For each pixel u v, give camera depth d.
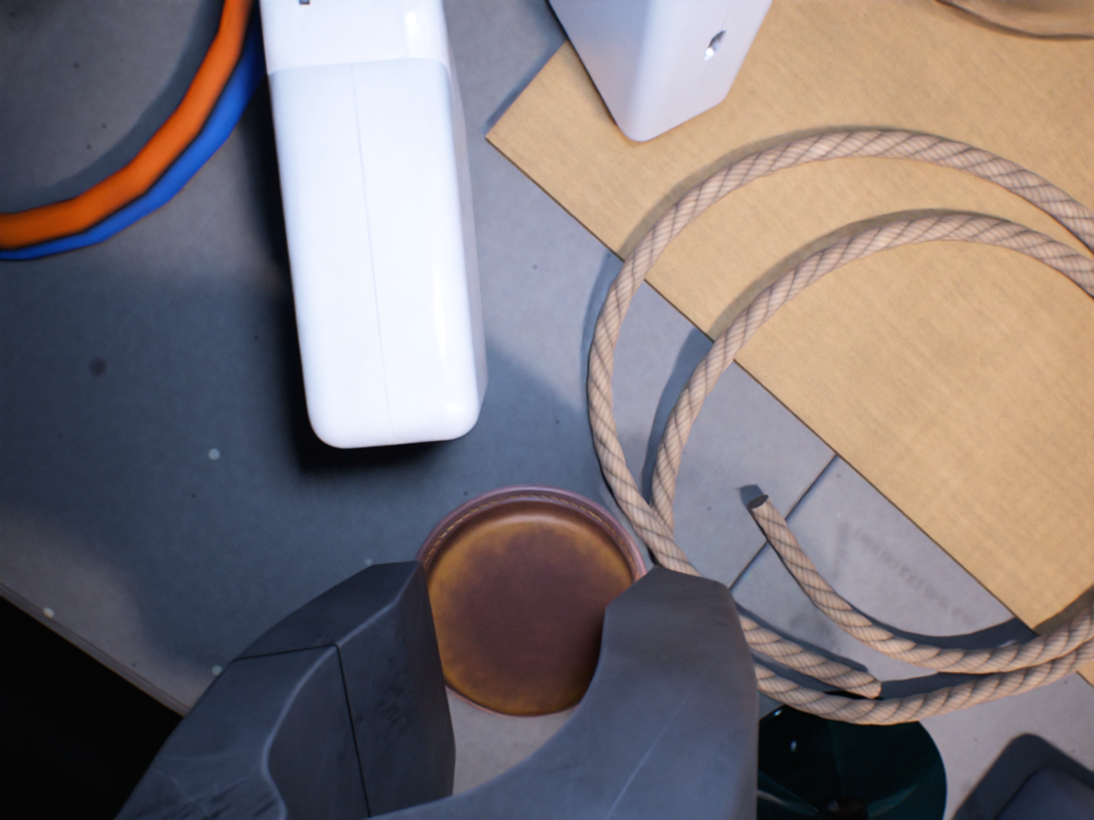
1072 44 0.185
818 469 0.199
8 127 0.178
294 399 0.190
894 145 0.179
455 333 0.112
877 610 0.205
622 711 0.097
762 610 0.204
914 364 0.193
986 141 0.186
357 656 0.125
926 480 0.197
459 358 0.113
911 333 0.192
